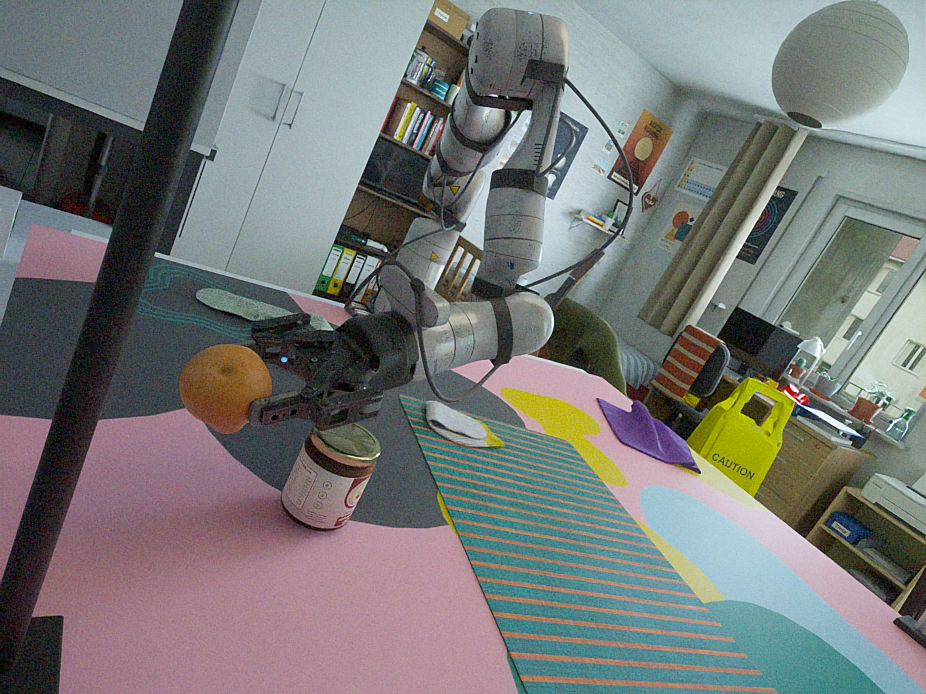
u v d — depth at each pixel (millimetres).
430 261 1105
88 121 1514
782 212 4357
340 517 543
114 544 435
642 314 4843
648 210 5227
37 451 482
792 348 3820
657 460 1208
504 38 647
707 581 818
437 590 549
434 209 1093
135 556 434
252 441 629
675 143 5013
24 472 457
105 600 393
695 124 5019
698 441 2343
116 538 441
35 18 1366
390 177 3752
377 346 529
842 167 4098
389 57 3049
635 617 655
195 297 897
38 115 4284
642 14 3642
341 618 468
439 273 1135
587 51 4227
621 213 5061
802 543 1151
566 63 670
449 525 654
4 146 3777
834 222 4100
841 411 3632
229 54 1576
